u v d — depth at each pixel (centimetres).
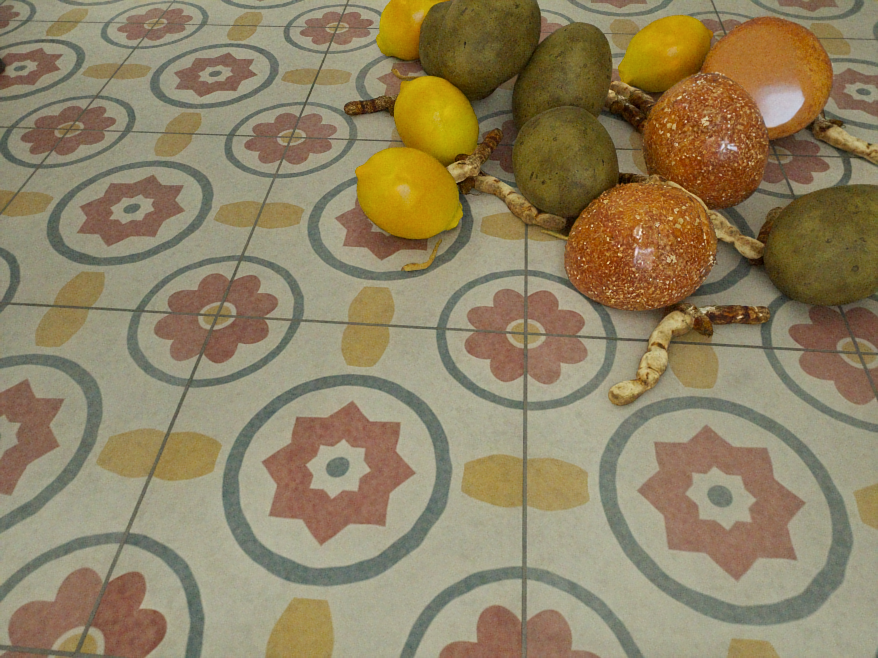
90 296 41.5
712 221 38.7
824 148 50.1
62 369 37.7
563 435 34.1
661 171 42.8
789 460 32.8
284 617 28.4
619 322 39.1
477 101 55.6
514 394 35.8
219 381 36.9
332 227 45.3
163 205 47.3
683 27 51.3
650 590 28.8
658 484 32.2
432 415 35.1
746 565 29.5
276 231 45.2
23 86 59.0
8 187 49.2
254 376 37.0
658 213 36.2
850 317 38.9
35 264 43.5
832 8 65.5
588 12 66.1
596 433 34.1
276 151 51.4
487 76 45.3
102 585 29.5
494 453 33.5
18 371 37.7
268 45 63.1
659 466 32.8
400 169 39.4
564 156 39.8
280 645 27.7
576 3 67.6
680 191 37.9
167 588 29.4
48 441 34.5
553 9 66.8
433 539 30.6
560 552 30.0
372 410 35.4
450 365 37.2
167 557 30.3
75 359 38.1
